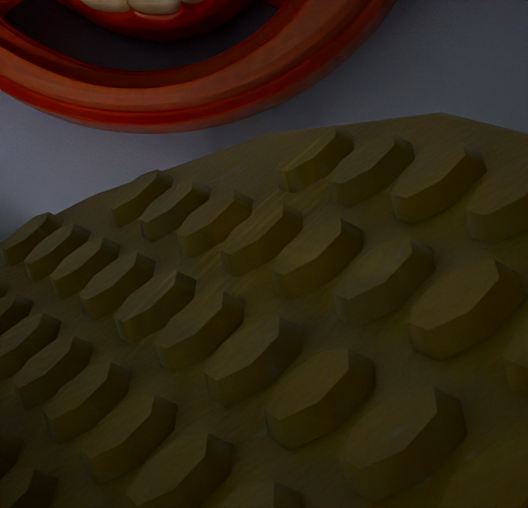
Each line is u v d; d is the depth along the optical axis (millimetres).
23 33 279
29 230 68
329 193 51
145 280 55
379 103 274
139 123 258
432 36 274
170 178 63
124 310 51
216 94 251
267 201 54
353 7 251
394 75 274
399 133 52
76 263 59
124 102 251
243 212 54
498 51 273
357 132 54
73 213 69
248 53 254
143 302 51
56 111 259
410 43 274
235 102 257
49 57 256
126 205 62
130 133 276
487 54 273
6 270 68
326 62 257
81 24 278
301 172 53
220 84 250
